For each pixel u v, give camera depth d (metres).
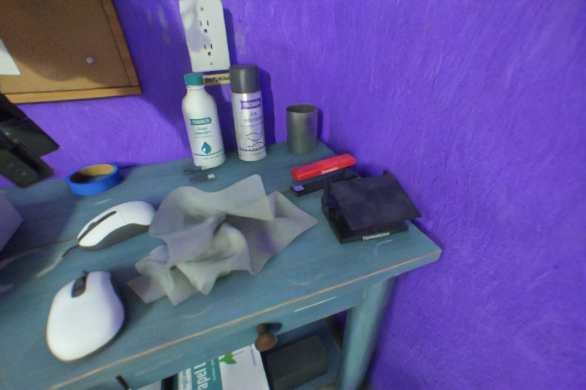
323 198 0.455
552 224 0.307
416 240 0.412
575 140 0.275
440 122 0.415
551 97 0.285
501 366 0.407
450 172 0.416
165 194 0.525
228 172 0.591
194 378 0.681
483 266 0.396
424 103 0.436
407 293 0.582
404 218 0.380
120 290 0.348
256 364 0.704
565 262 0.304
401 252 0.392
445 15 0.374
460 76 0.370
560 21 0.270
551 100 0.286
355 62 0.590
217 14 0.512
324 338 0.832
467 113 0.371
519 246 0.344
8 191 0.543
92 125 0.570
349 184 0.419
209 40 0.529
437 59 0.398
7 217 0.431
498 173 0.349
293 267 0.374
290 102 0.694
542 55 0.286
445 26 0.377
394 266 0.373
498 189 0.353
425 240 0.411
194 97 0.528
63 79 0.506
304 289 0.344
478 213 0.386
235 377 0.681
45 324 0.315
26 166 0.266
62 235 0.435
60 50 0.485
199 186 0.547
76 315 0.283
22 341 0.301
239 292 0.342
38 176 0.281
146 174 0.590
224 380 0.676
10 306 0.336
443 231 0.453
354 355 0.583
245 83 0.540
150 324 0.310
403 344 0.637
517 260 0.350
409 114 0.472
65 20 0.468
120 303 0.309
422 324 0.556
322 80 0.693
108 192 0.534
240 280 0.357
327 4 0.605
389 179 0.430
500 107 0.331
